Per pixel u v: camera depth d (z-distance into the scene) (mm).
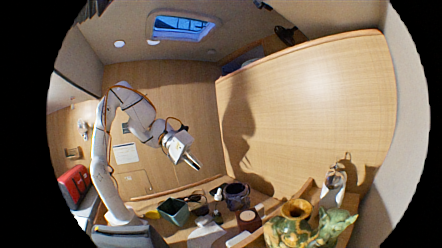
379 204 61
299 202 120
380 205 56
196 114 1407
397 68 70
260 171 485
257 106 457
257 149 485
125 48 664
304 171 330
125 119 950
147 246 91
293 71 325
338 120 242
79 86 286
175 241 199
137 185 952
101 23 198
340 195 138
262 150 464
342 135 235
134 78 1003
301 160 338
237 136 575
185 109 1323
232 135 604
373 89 152
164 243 155
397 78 81
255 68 436
